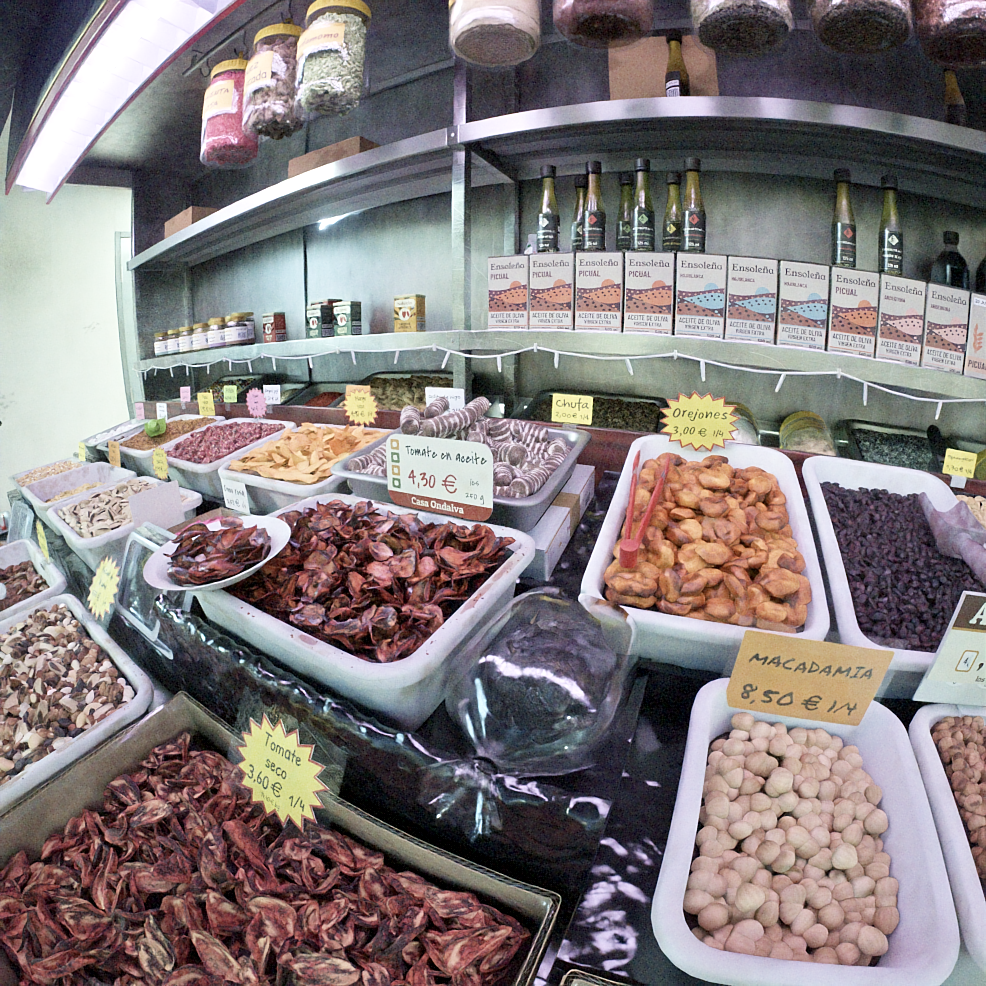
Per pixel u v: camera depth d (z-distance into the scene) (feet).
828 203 2.406
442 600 1.325
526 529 1.937
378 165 2.966
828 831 0.755
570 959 0.665
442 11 2.380
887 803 0.738
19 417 5.483
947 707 0.875
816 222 2.494
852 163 2.096
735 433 2.529
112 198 6.125
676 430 2.163
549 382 3.741
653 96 2.093
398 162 2.898
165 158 4.034
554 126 2.171
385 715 1.094
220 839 0.822
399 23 2.489
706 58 1.875
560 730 0.977
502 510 1.882
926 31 0.799
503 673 1.026
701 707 1.072
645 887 0.825
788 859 0.671
